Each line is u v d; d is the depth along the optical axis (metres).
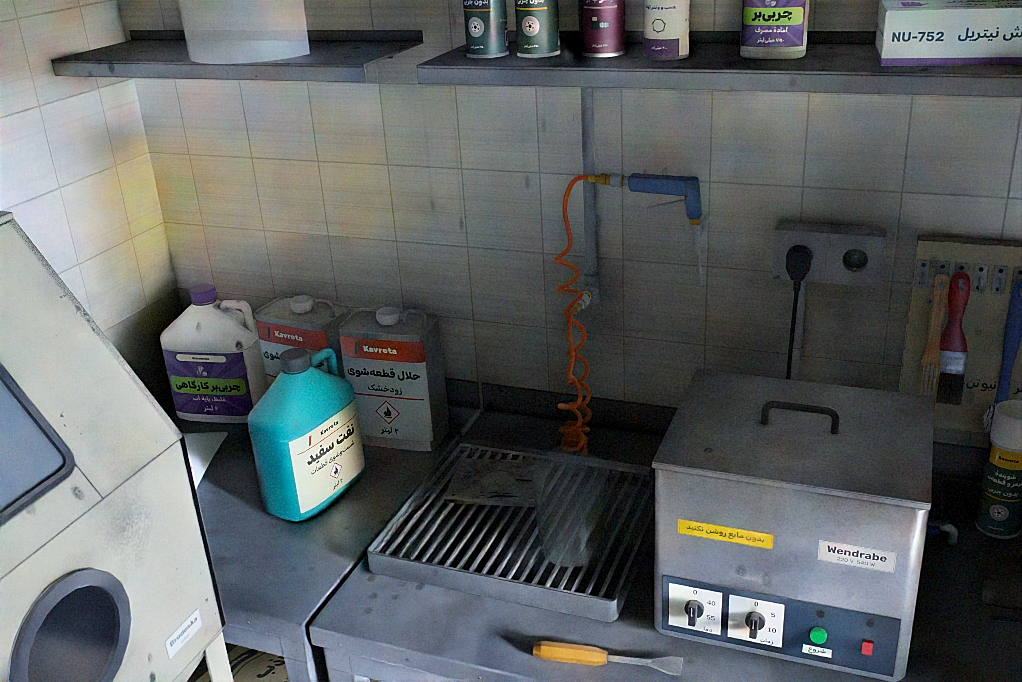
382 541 1.599
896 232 1.611
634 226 1.767
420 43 1.715
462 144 1.819
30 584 1.096
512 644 1.419
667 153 1.691
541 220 1.826
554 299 1.884
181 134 2.032
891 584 1.237
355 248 1.997
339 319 1.903
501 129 1.780
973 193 1.545
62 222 1.886
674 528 1.318
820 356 1.744
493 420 1.993
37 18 1.783
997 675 1.317
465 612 1.485
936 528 1.362
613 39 1.488
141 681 1.285
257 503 1.773
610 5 1.466
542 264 1.863
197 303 1.966
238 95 1.945
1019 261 1.533
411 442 1.901
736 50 1.487
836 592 1.270
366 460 1.883
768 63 1.384
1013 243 1.537
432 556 1.605
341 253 2.014
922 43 1.304
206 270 2.158
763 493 1.248
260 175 2.005
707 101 1.631
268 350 1.950
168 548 1.307
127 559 1.237
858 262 1.620
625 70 1.410
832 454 1.280
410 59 1.786
